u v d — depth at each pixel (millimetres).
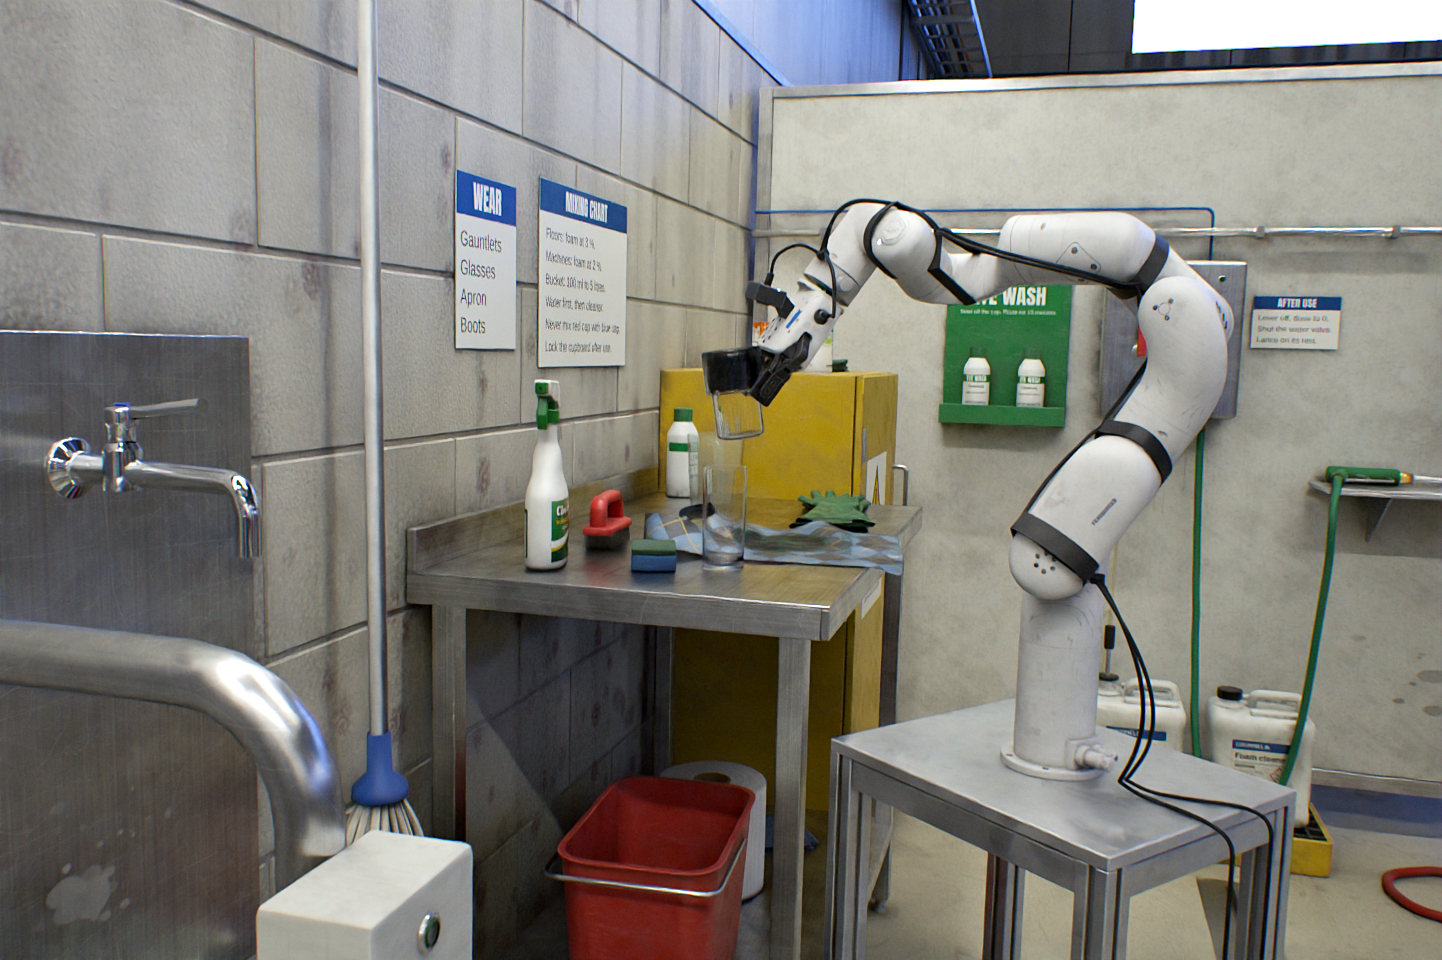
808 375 2565
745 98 3222
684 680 2716
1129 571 3140
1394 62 7363
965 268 1559
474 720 1884
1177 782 1396
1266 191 2958
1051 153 3089
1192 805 1325
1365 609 2991
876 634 2930
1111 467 1280
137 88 1136
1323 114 2906
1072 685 1394
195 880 1255
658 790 2047
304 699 1447
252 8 1287
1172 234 2991
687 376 2641
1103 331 2950
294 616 1418
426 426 1690
